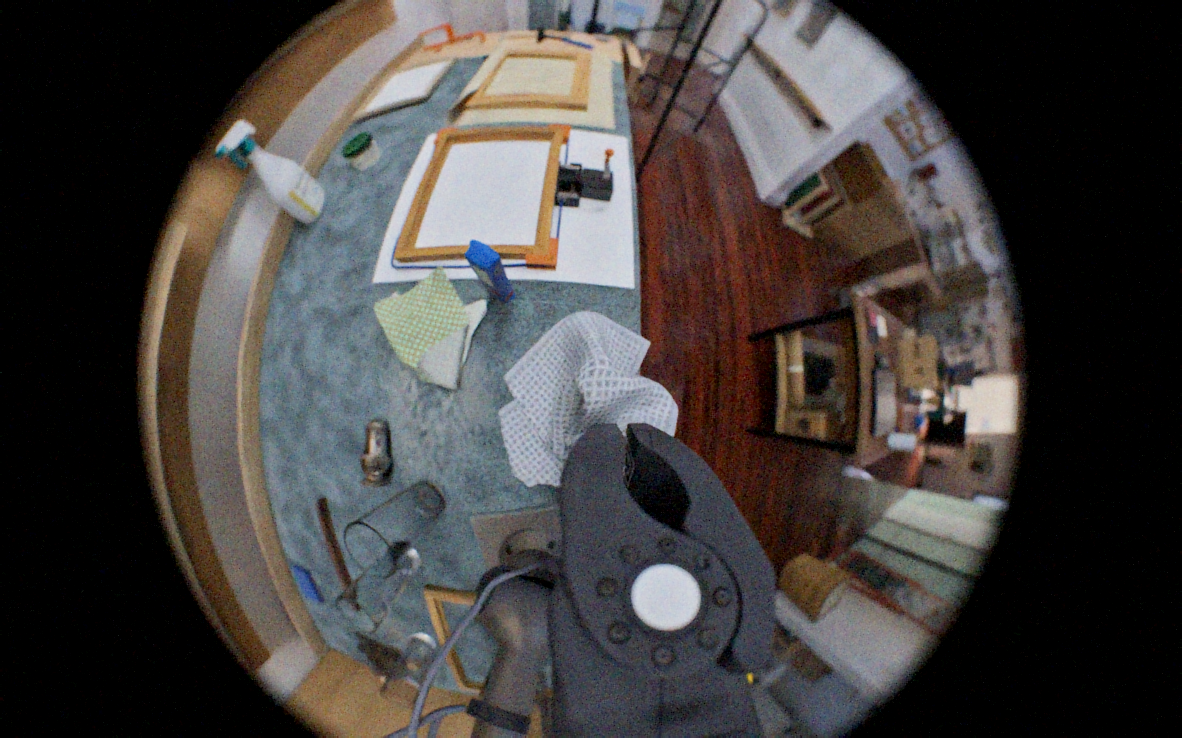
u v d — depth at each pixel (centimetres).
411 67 29.6
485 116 33.3
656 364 124.8
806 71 51.3
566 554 6.0
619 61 39.4
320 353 27.9
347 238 29.1
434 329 30.4
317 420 27.3
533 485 31.6
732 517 6.8
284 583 19.4
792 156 102.3
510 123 33.9
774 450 133.1
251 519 18.8
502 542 29.1
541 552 27.1
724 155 144.3
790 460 135.1
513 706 8.9
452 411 30.8
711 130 145.8
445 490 30.0
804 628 83.5
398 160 30.8
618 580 5.2
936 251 97.5
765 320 136.5
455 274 31.1
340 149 28.5
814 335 143.8
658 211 130.7
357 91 24.3
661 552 6.0
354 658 22.3
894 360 62.0
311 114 17.5
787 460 134.7
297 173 18.4
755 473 130.4
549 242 30.9
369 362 29.3
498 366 31.9
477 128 33.0
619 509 7.5
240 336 20.9
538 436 30.8
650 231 128.9
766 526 130.8
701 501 7.6
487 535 28.9
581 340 26.4
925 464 197.0
